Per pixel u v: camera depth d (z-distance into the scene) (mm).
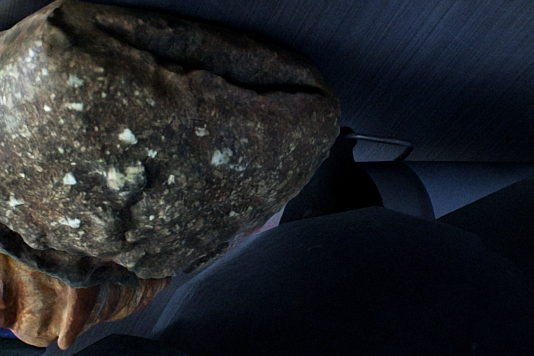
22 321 803
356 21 602
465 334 51
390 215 58
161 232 571
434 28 619
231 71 578
